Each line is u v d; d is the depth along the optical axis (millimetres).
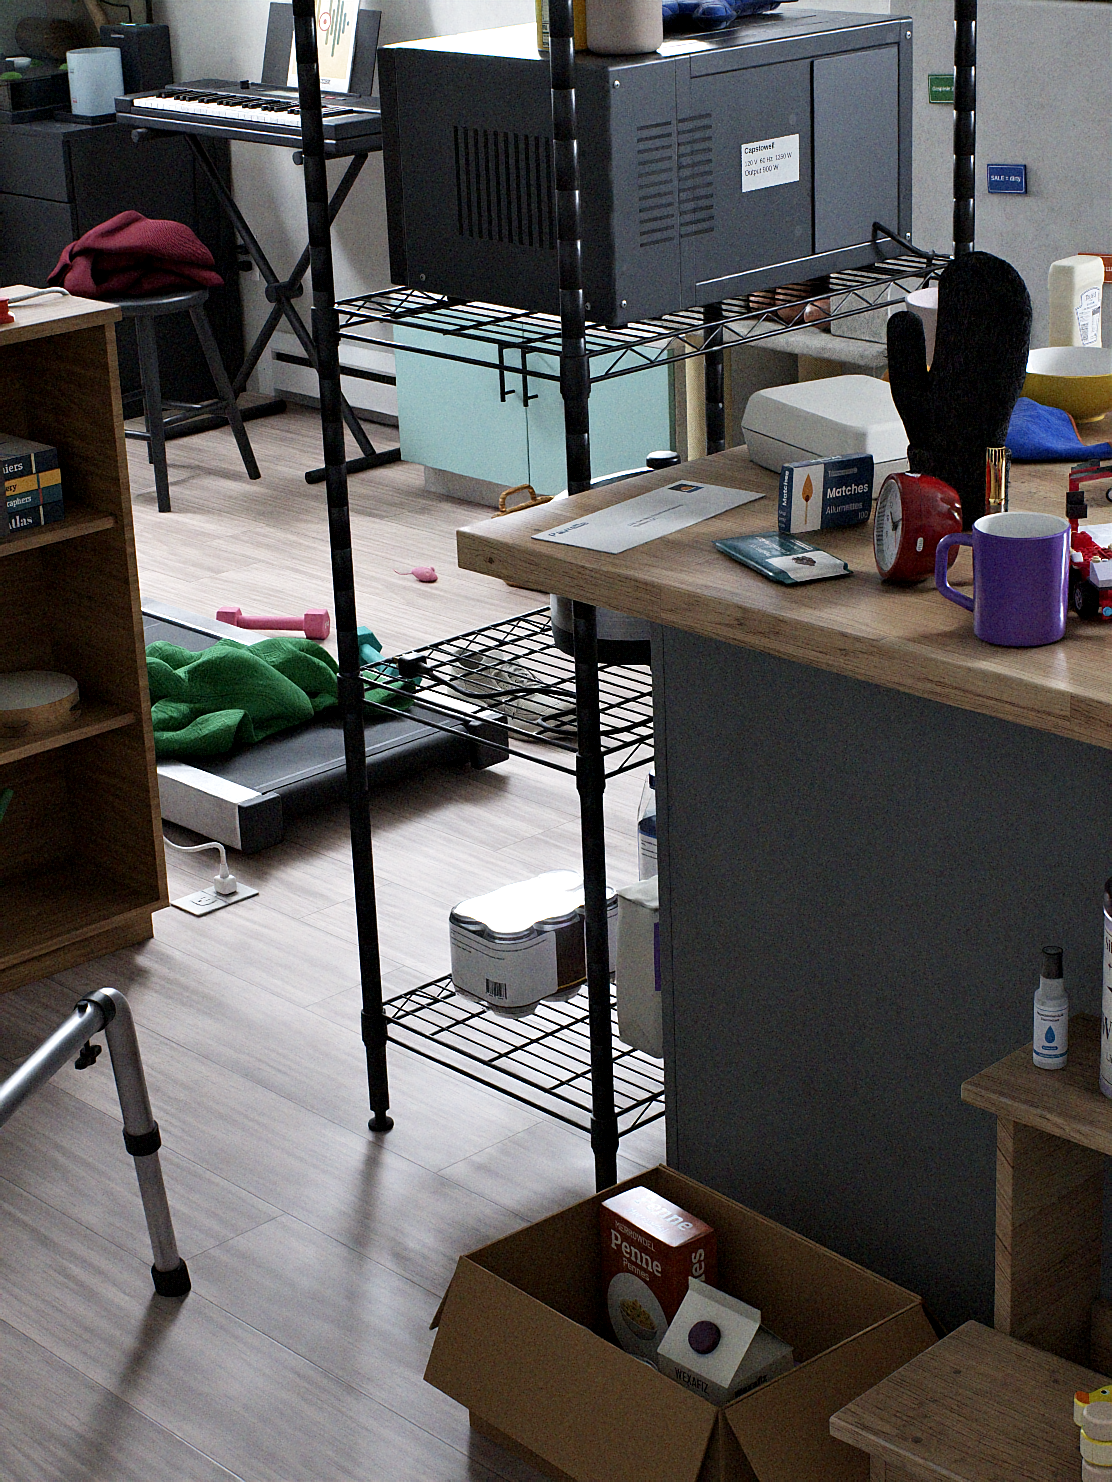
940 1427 2488
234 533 6124
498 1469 2884
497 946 3445
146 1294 3227
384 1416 2981
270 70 6956
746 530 2753
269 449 6787
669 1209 2948
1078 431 3053
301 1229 3349
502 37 3168
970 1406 2516
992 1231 2890
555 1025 3828
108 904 4080
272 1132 3577
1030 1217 2605
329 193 6917
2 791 4119
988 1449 2455
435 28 6482
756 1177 3135
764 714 2931
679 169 3005
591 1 2964
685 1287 2899
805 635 2487
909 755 2797
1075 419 3084
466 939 3488
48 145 6861
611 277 2979
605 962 3170
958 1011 2842
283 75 6925
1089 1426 2376
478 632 3501
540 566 2720
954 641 2417
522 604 5573
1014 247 4517
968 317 2659
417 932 4131
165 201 7048
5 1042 3847
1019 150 4460
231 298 7253
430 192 3151
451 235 3145
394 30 6586
